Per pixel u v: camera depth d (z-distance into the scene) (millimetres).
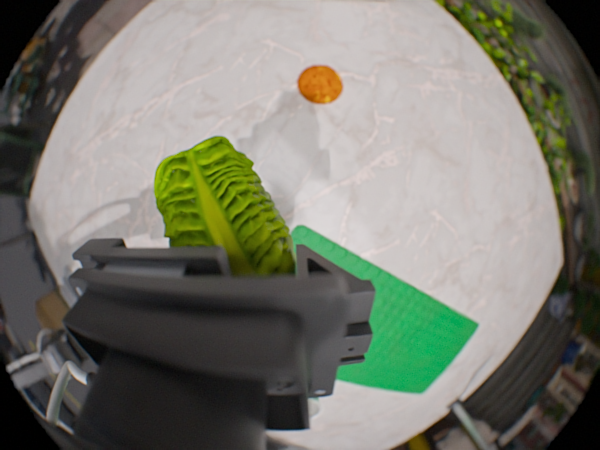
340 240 346
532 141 339
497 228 364
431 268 364
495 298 394
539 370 663
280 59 297
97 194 308
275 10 276
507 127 331
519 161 345
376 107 318
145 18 246
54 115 810
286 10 278
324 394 77
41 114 760
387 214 344
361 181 334
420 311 372
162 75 285
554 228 388
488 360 437
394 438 469
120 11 701
